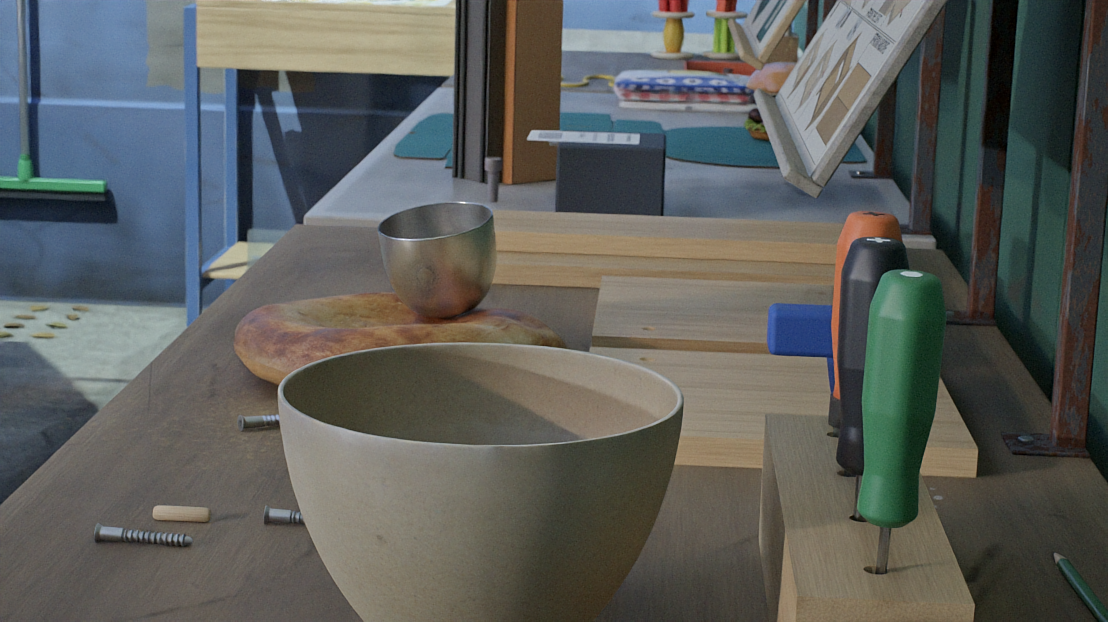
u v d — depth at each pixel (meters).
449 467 0.819
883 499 0.815
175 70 4.932
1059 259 1.537
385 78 4.907
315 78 4.917
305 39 4.427
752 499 1.155
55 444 3.863
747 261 1.760
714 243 1.760
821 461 0.987
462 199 2.148
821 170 1.210
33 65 4.950
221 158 4.964
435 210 1.477
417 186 2.224
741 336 1.477
